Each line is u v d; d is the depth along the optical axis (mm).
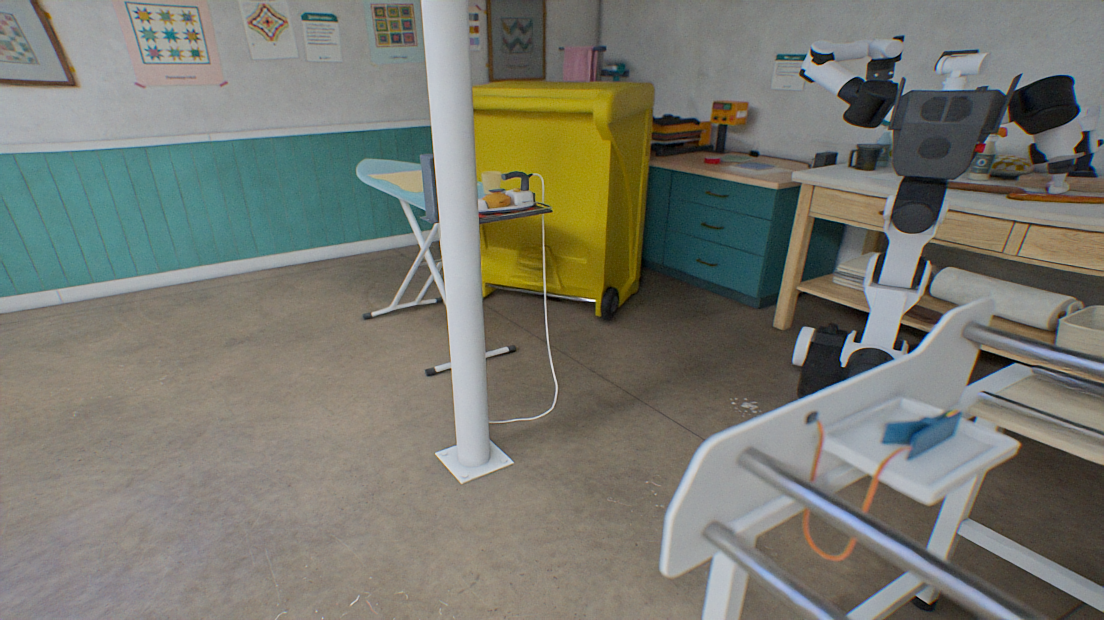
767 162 3606
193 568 1784
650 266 4083
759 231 3257
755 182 3175
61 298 3622
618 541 1862
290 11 3667
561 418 2465
